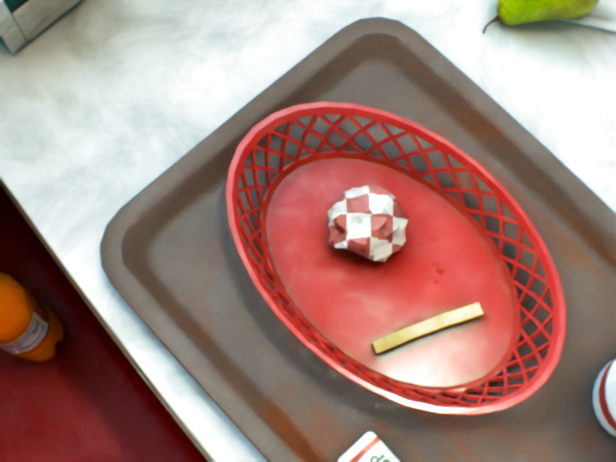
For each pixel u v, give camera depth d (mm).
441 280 572
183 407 551
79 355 861
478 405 504
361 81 628
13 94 633
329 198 593
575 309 567
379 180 598
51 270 896
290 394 551
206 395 554
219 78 634
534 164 588
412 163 605
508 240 561
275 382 553
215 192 599
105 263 565
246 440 544
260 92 629
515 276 566
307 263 578
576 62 636
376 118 571
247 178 603
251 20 651
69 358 860
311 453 533
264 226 585
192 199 594
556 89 628
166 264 582
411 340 557
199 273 579
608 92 627
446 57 616
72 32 651
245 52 641
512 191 597
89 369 856
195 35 647
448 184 599
